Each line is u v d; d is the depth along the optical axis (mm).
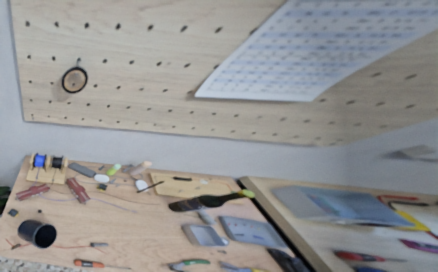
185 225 444
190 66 253
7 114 442
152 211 483
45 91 334
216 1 186
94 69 278
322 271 379
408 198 495
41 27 232
